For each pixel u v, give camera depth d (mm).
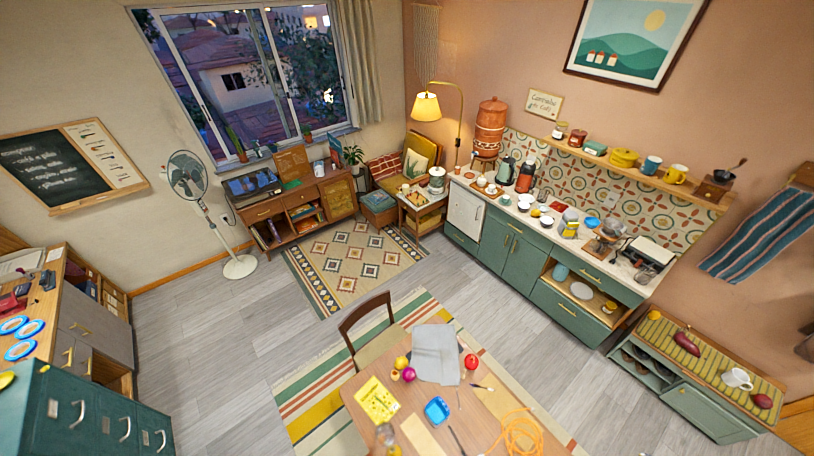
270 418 1988
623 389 2120
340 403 2052
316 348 2352
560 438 1898
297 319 2545
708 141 1541
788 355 1673
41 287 1865
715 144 1525
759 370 1805
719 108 1456
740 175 1503
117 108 1994
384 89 3223
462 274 2913
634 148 1823
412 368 1459
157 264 2706
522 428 1313
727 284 1754
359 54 2763
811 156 1298
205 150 2541
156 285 2792
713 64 1407
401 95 3408
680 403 1939
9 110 1716
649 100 1660
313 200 3073
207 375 2198
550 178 2377
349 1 2406
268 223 2880
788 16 1188
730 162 1511
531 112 2250
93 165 2060
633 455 1835
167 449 1788
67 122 1880
